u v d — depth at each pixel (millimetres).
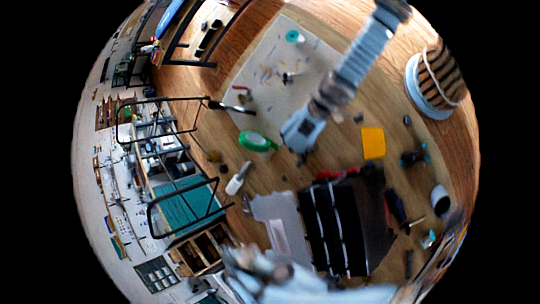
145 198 2046
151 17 2087
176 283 1773
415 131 441
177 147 2505
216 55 2018
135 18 1595
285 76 637
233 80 799
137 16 1590
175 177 2610
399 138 478
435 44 295
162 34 1183
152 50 1310
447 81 350
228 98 837
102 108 2038
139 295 1152
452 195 365
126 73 2611
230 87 817
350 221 380
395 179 507
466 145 724
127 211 1917
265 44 667
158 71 3144
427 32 653
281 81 669
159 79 3127
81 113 1538
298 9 546
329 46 533
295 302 110
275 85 686
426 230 443
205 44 1702
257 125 773
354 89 338
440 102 584
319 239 466
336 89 341
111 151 2132
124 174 2174
